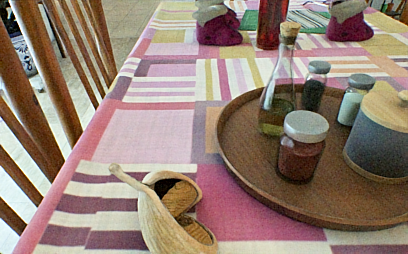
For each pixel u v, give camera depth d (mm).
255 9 1259
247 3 1356
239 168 427
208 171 441
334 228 344
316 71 496
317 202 371
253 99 592
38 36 705
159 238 278
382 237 341
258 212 376
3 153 552
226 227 359
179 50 872
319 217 333
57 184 418
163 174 341
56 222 366
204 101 616
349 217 351
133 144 501
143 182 300
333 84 663
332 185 394
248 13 1196
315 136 342
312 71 501
